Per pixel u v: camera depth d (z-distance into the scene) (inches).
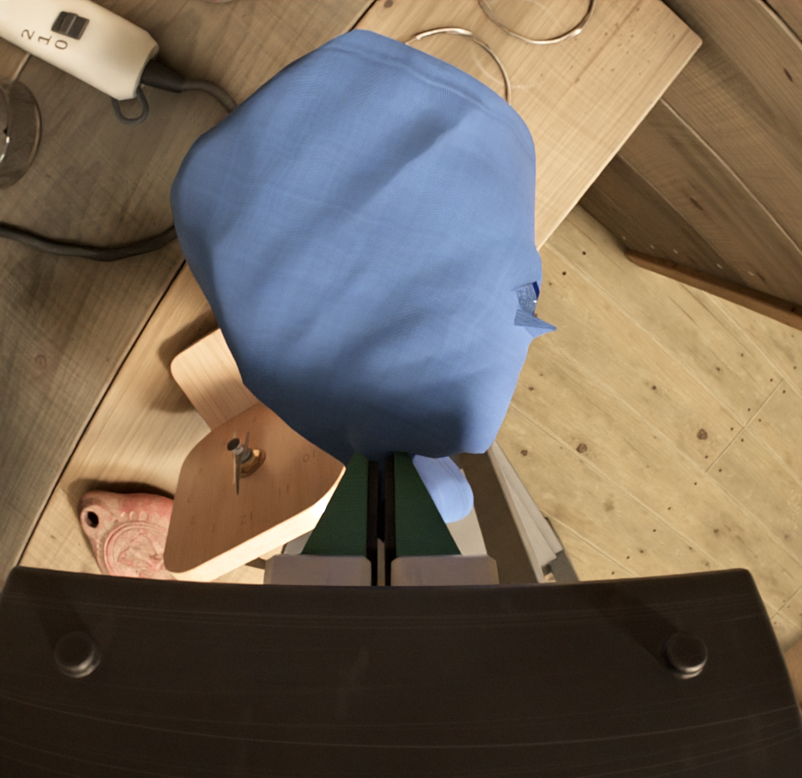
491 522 25.33
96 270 12.96
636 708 2.70
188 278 13.12
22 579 3.14
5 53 11.18
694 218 25.38
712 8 10.64
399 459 5.23
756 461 49.77
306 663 2.90
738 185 18.43
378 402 4.97
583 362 46.36
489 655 2.96
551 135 12.42
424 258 5.06
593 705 2.73
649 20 11.60
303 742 2.58
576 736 2.60
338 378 5.11
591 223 43.07
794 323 24.80
